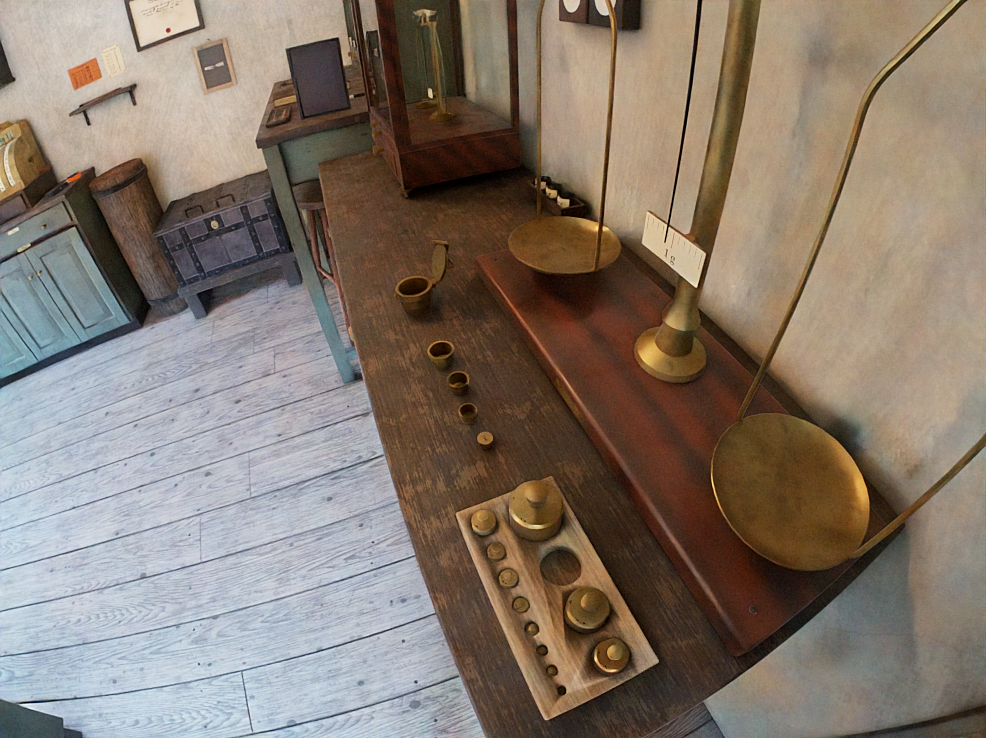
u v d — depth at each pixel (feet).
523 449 1.438
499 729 0.859
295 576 3.755
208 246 6.067
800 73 1.062
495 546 1.096
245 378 5.652
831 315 1.288
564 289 1.883
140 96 5.215
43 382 5.775
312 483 4.497
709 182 1.089
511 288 1.900
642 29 1.604
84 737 2.290
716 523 1.116
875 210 1.014
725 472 1.112
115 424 5.089
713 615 0.977
